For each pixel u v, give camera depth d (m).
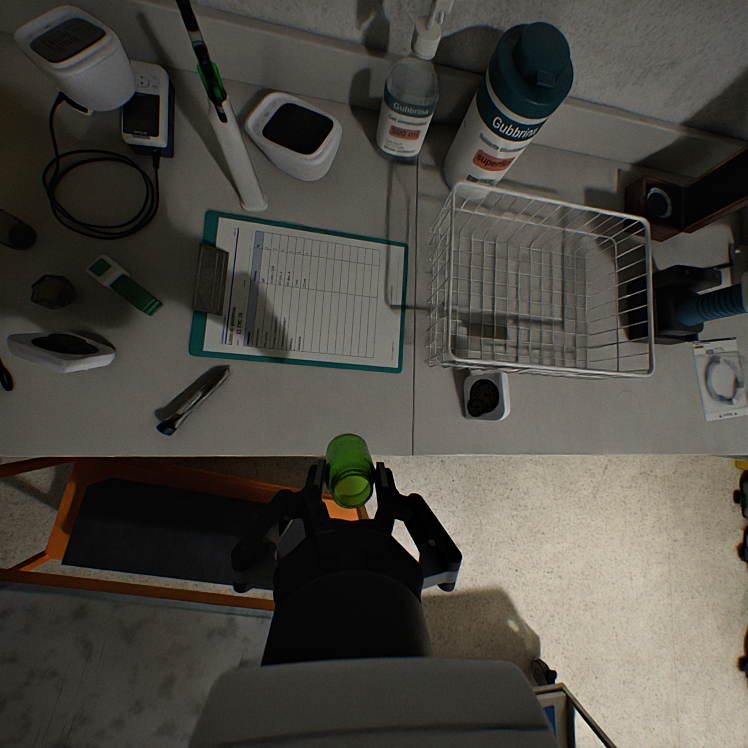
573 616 1.429
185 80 0.416
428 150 0.477
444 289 0.462
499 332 0.473
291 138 0.392
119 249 0.383
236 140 0.311
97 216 0.381
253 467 1.223
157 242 0.392
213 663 0.414
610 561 1.491
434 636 1.301
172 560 0.866
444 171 0.472
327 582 0.114
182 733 0.400
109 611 0.397
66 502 0.914
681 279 0.450
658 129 0.482
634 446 0.502
